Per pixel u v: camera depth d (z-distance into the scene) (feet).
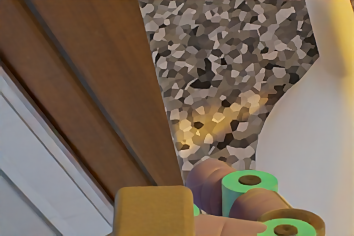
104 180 3.041
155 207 0.590
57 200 2.987
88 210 3.065
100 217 3.111
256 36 1.530
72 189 2.953
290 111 1.270
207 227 0.765
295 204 1.293
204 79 1.518
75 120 2.769
